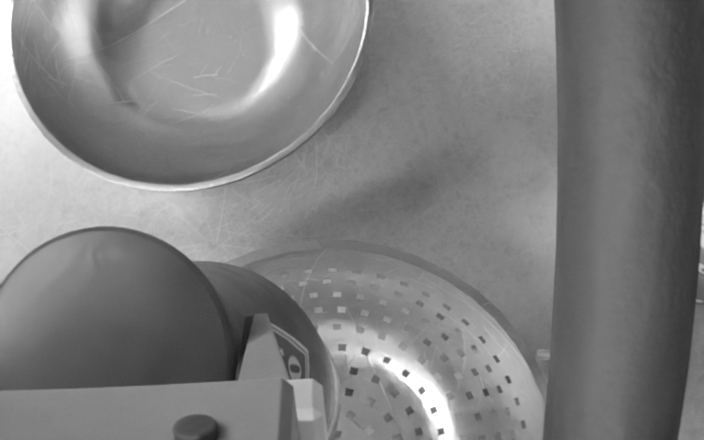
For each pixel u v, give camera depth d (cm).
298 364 24.5
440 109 57.2
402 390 53.1
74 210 56.4
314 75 55.7
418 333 52.0
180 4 58.4
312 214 56.3
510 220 56.1
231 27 58.1
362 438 52.7
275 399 12.2
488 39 58.0
